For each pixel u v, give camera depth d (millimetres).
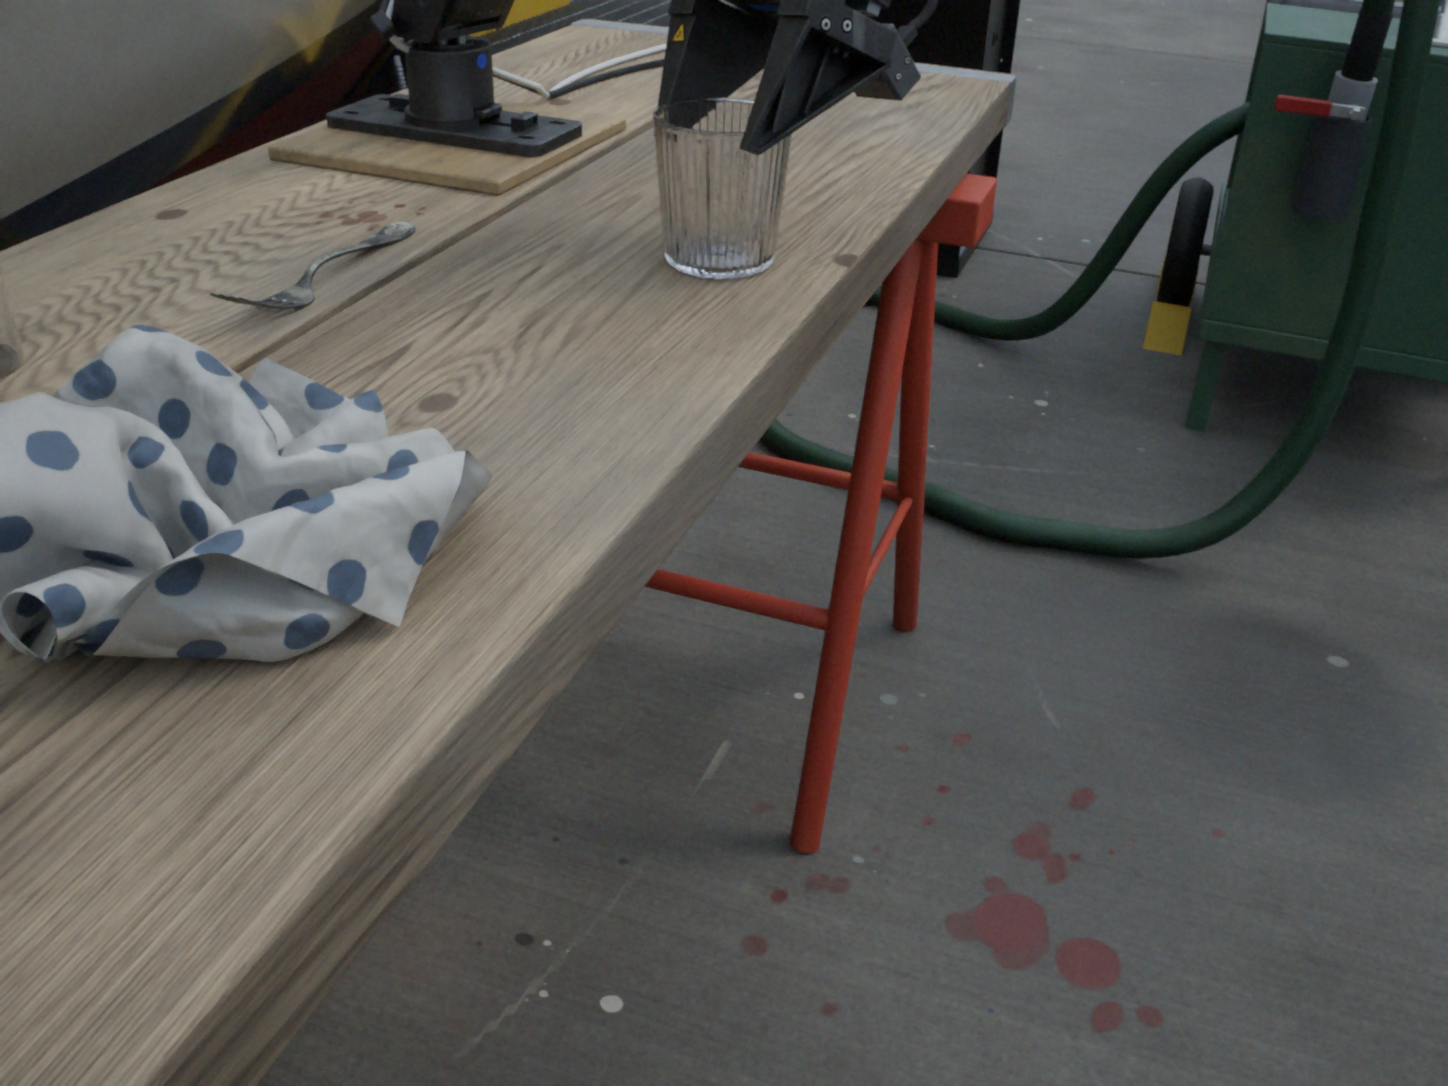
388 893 409
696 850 1266
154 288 741
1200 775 1378
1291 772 1385
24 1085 309
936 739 1416
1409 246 1783
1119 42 4747
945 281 2586
